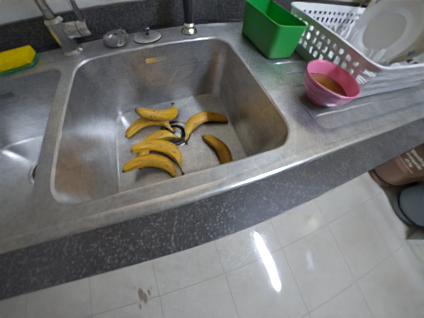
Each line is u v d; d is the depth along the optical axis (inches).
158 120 17.74
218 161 17.89
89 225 7.00
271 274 33.51
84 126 12.53
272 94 12.02
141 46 14.59
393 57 13.72
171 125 19.80
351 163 9.64
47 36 14.03
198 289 31.58
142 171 16.85
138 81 17.49
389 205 42.23
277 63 14.65
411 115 12.44
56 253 6.40
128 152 17.79
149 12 15.78
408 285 32.07
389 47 13.36
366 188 44.65
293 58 15.47
